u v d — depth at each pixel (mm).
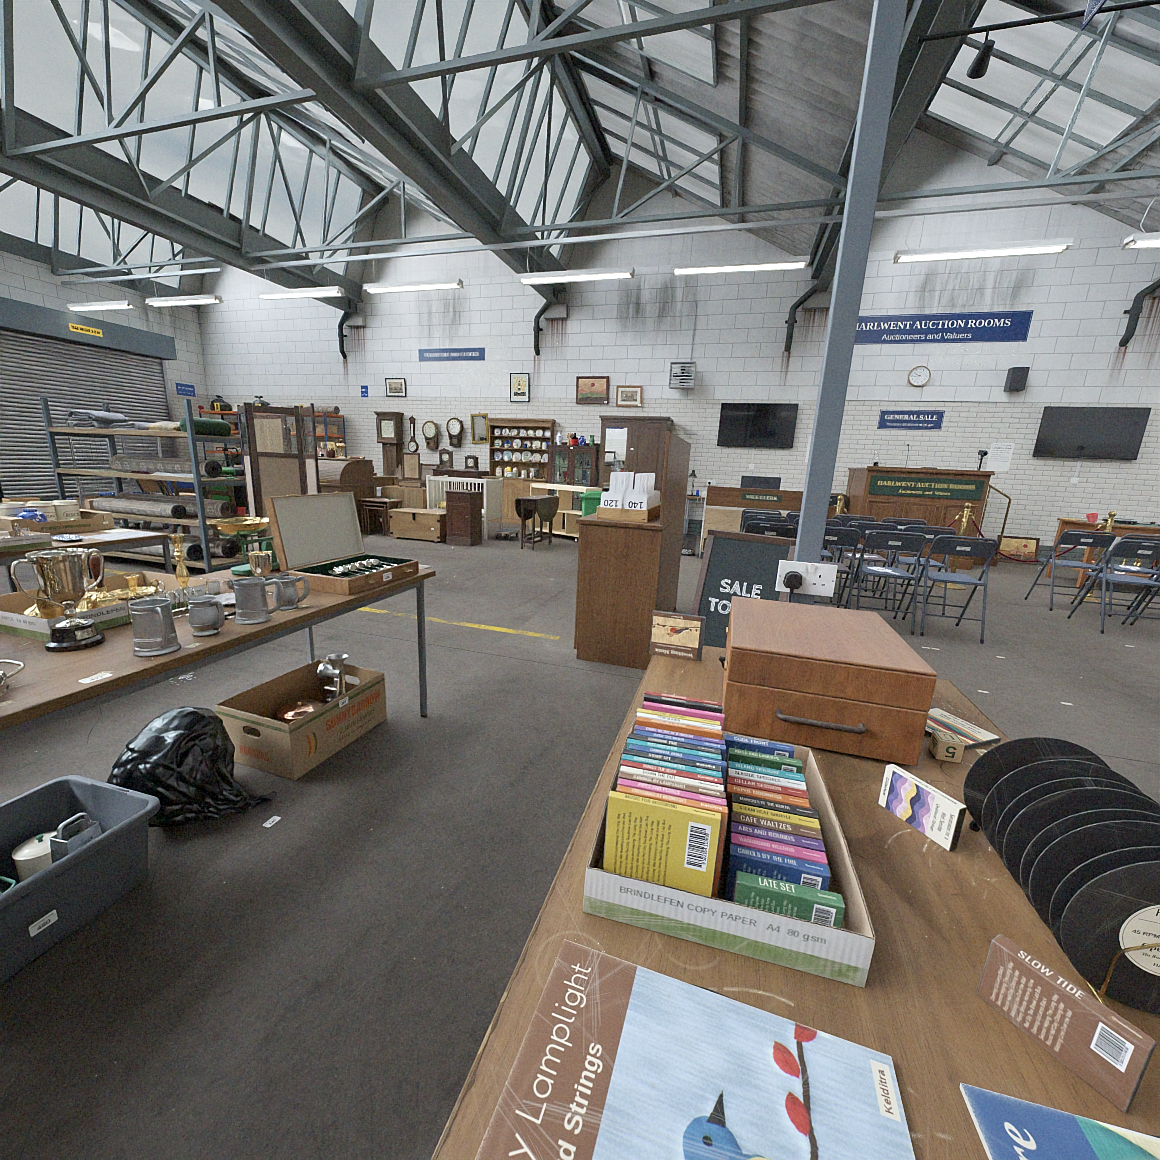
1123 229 6697
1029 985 466
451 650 3239
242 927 1306
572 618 4016
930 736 1006
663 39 5002
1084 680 3218
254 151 7277
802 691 915
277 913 1350
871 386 7910
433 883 1468
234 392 11595
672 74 5471
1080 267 6902
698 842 543
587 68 6172
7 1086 962
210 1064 1013
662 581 3157
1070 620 4629
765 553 2682
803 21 4025
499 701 2588
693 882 555
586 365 9133
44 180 5597
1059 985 449
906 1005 493
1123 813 525
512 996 485
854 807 784
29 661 1162
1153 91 5064
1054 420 7269
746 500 6553
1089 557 5993
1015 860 602
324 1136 914
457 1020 1113
